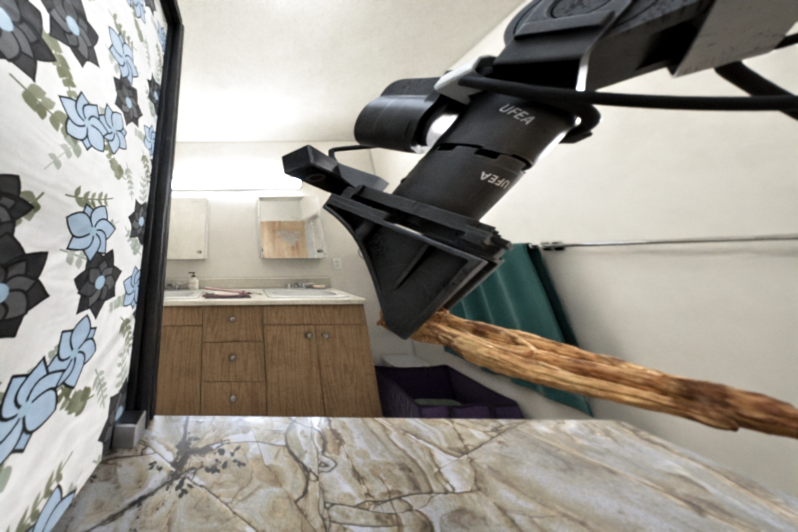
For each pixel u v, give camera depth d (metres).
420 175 0.174
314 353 1.374
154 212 0.403
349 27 1.224
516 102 0.147
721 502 0.211
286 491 0.224
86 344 0.243
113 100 0.306
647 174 0.783
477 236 0.135
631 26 0.118
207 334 1.405
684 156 0.718
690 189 0.709
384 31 1.248
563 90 0.129
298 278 1.984
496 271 1.158
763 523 0.194
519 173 0.152
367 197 0.185
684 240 0.678
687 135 0.713
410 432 0.297
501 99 0.153
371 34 1.264
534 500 0.214
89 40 0.261
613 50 0.131
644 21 0.116
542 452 0.266
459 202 0.157
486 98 0.161
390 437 0.290
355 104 1.848
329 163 0.225
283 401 1.301
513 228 1.164
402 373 1.507
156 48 0.467
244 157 2.372
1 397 0.158
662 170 0.756
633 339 0.816
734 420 0.068
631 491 0.221
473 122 0.160
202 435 0.296
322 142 2.427
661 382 0.081
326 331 1.410
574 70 0.133
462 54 1.396
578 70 0.132
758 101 0.098
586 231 0.922
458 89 0.170
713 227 0.676
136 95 0.373
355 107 1.885
